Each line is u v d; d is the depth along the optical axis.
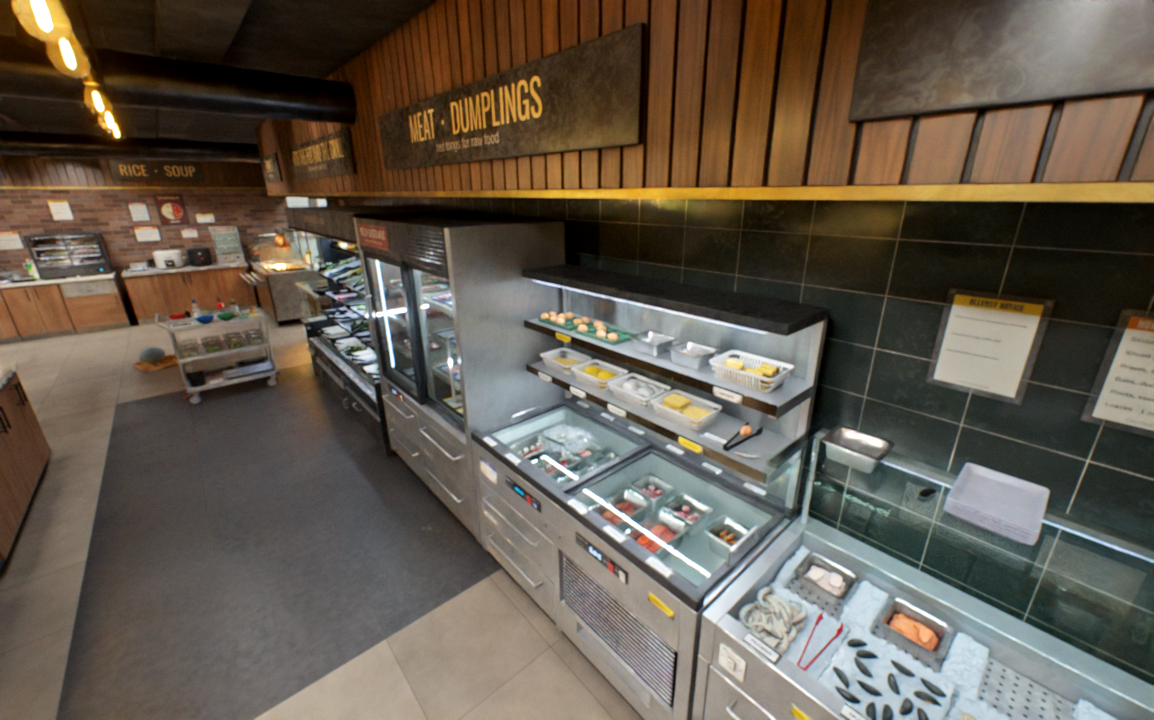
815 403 1.922
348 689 2.094
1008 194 0.826
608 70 1.425
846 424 1.845
